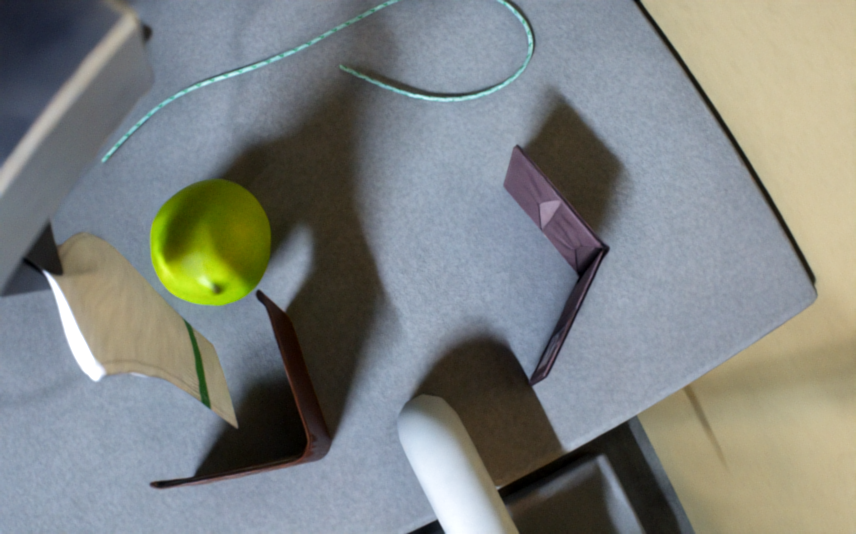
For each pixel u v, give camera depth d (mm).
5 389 368
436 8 442
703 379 651
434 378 375
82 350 204
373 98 422
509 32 437
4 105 79
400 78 427
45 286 206
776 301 389
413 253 395
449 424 321
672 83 429
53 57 82
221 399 279
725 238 399
